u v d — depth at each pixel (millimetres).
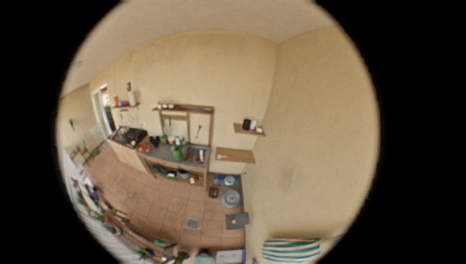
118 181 1165
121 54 648
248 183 1448
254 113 1245
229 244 739
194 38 747
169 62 914
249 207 1131
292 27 256
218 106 1230
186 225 976
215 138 1507
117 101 1090
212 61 923
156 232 691
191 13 334
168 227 857
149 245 268
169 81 1059
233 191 1586
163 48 789
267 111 1164
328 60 164
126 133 1313
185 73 1007
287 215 414
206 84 1083
